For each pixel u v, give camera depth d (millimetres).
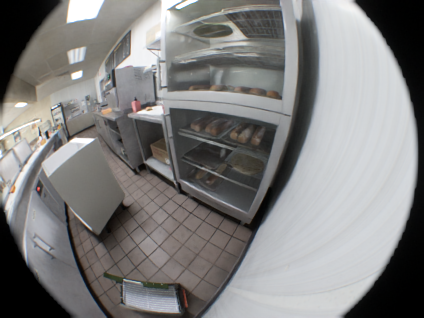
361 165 68
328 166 171
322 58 195
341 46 69
